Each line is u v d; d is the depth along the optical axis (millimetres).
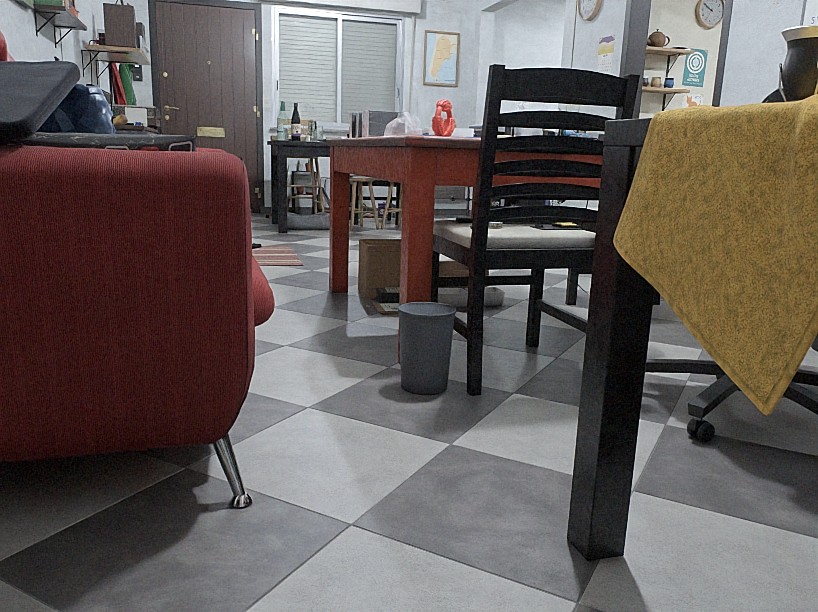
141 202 1134
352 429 1712
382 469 1502
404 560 1170
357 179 5899
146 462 1496
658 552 1220
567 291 3243
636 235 993
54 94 1185
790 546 1254
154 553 1165
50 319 1147
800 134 710
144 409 1234
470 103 7577
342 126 7291
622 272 1072
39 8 3325
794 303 728
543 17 7588
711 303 850
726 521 1334
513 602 1070
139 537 1211
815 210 694
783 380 741
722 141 827
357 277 3771
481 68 7371
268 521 1277
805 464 1601
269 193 7193
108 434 1225
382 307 3008
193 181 1148
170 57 6642
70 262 1129
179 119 6789
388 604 1055
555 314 2322
